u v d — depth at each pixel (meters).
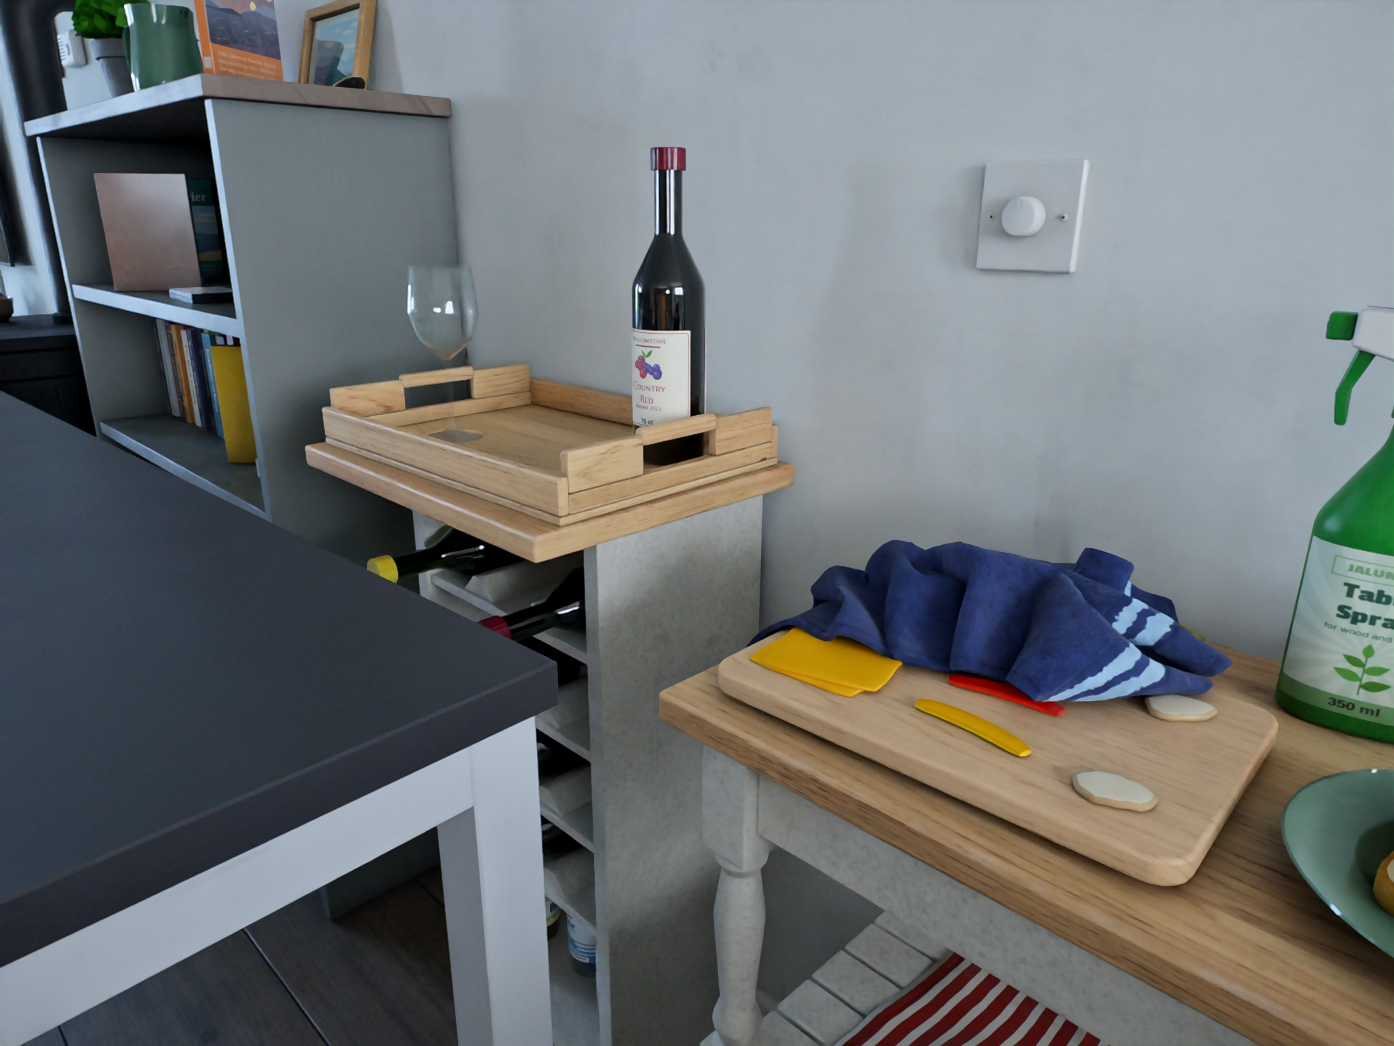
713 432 0.890
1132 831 0.456
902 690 0.590
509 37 1.175
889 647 0.621
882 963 0.846
